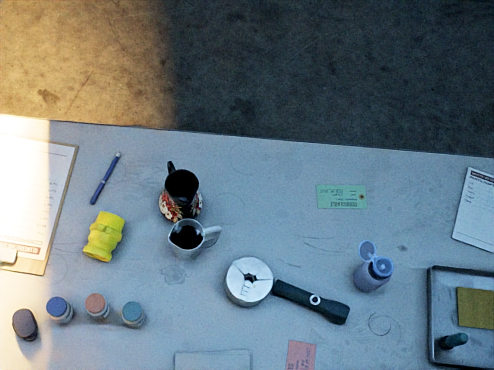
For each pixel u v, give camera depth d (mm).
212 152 1494
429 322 1380
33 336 1286
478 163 1558
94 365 1287
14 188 1405
